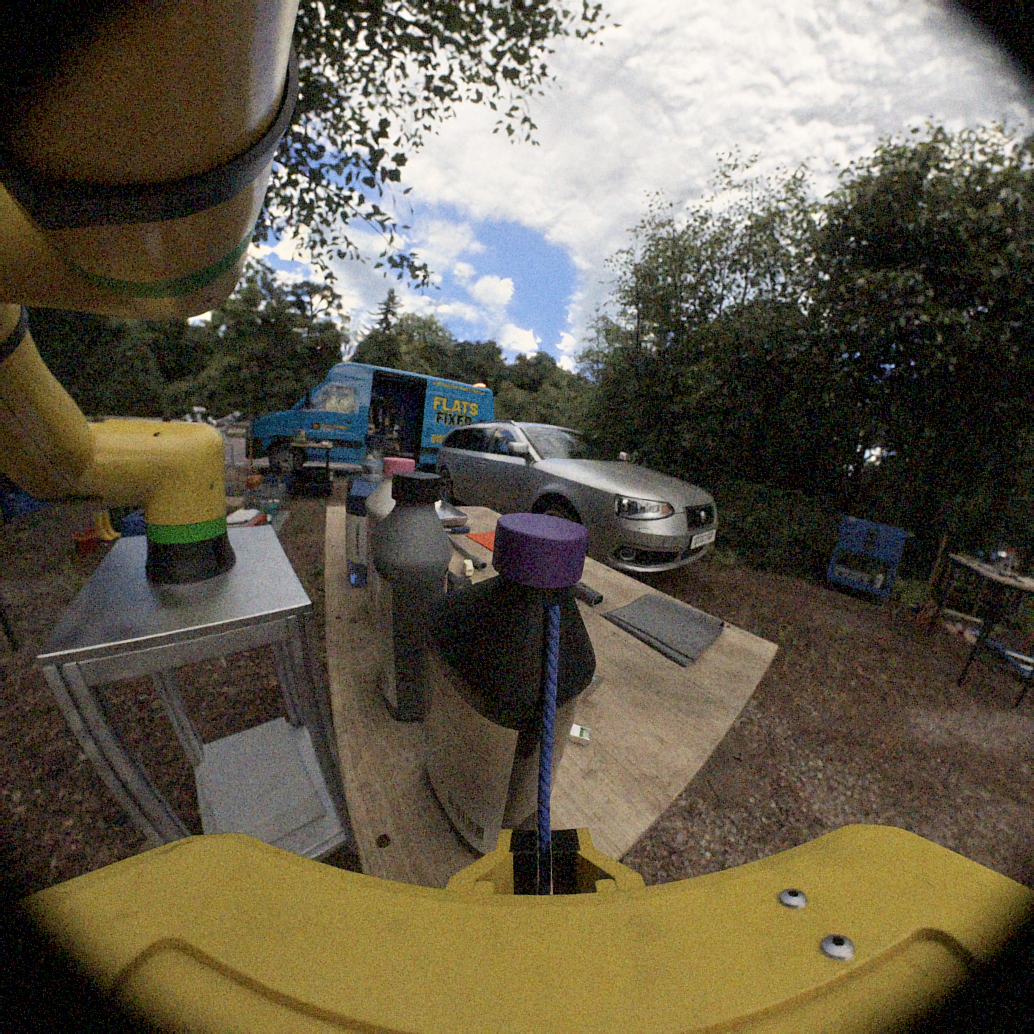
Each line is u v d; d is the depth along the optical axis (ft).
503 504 11.109
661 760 0.709
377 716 0.755
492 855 0.222
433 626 0.432
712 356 17.318
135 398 48.114
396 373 20.597
